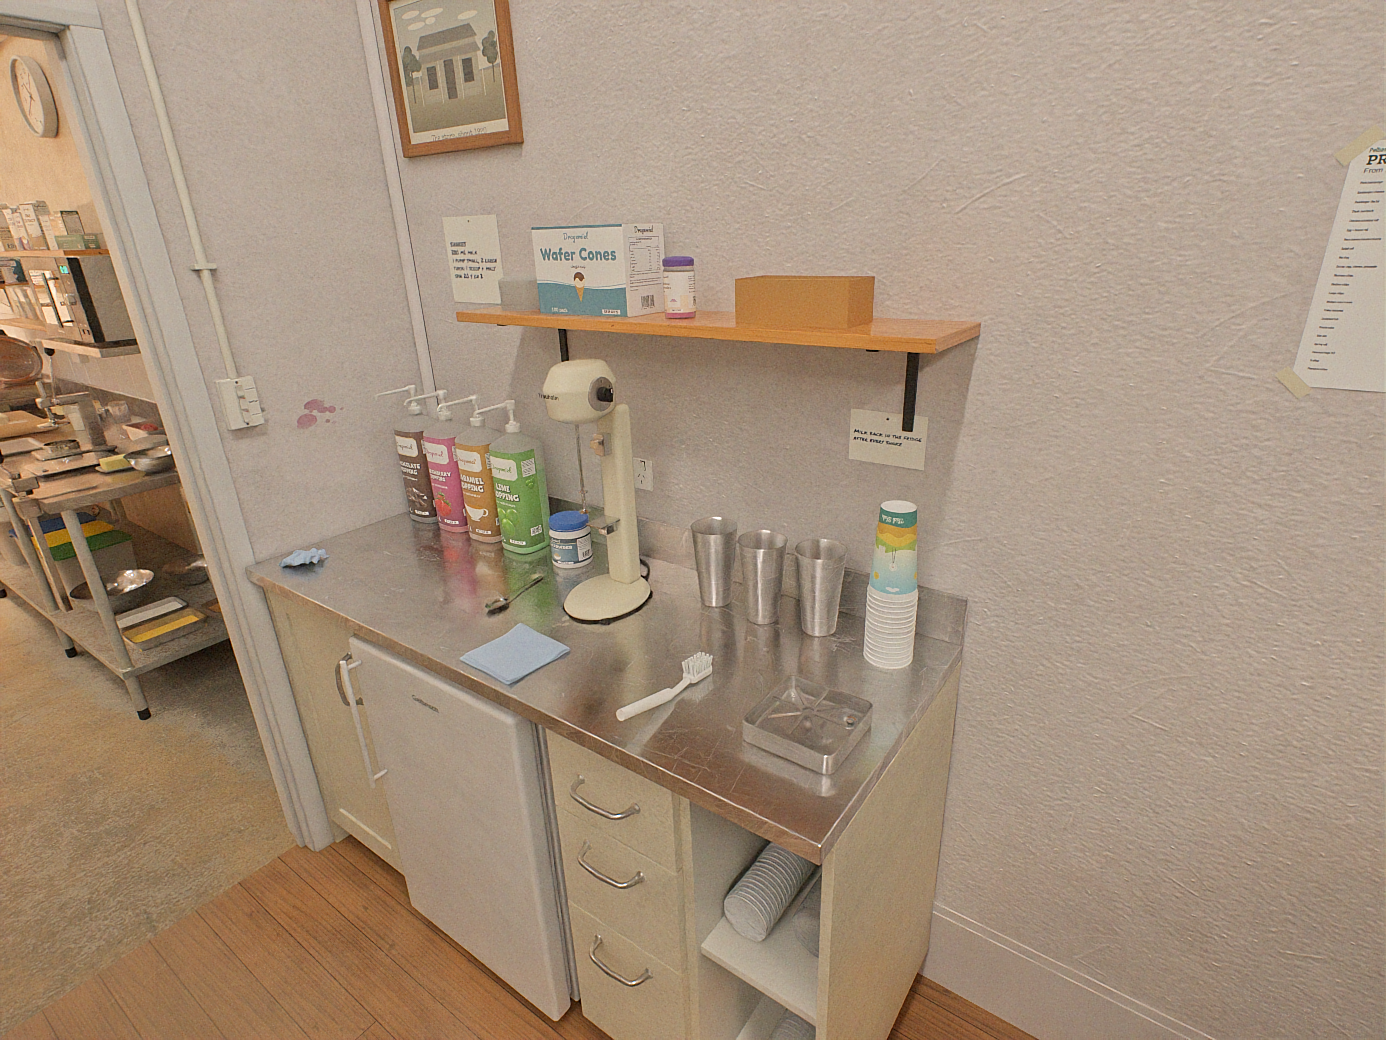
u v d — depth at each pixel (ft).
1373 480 3.230
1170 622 3.893
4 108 11.149
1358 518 3.302
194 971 5.944
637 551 5.268
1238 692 3.810
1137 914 4.537
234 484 5.857
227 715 9.156
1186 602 3.817
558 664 4.503
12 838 7.353
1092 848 4.571
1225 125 3.142
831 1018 3.760
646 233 4.668
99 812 7.650
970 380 4.096
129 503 13.862
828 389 4.624
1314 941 3.986
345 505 6.649
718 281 4.841
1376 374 3.112
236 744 8.619
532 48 5.120
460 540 6.405
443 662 4.563
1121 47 3.261
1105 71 3.319
